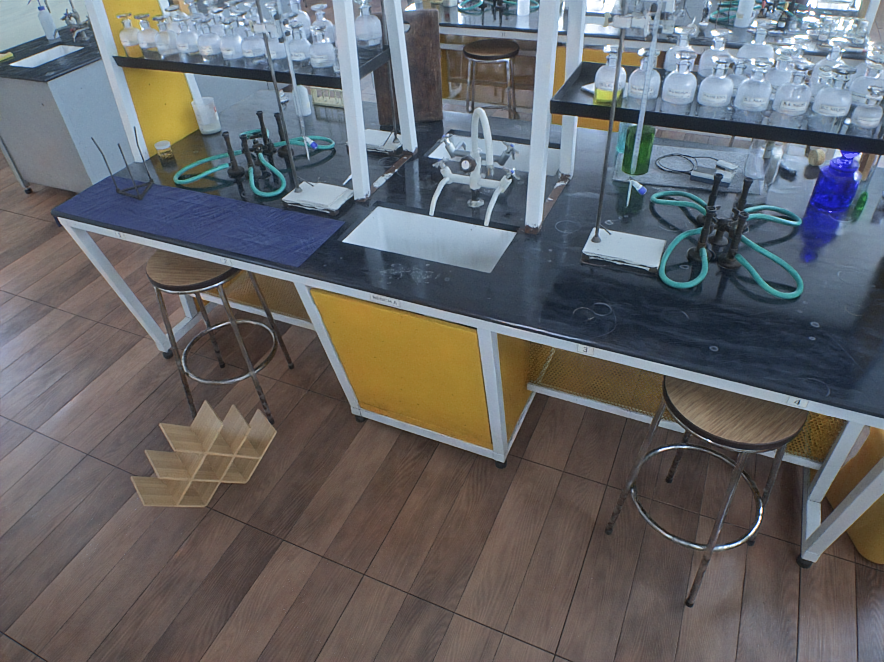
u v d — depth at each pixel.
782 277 1.562
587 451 2.186
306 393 2.479
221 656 1.717
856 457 1.854
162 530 2.035
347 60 1.712
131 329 2.850
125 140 3.757
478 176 1.856
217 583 1.884
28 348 2.788
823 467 1.812
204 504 2.097
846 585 1.767
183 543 1.995
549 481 2.100
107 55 2.075
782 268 1.590
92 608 1.841
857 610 1.711
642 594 1.787
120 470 2.233
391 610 1.793
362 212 1.923
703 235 1.599
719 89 1.452
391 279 1.646
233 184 2.119
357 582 1.864
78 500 2.142
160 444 2.316
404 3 7.198
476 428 2.024
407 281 1.635
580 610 1.763
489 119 2.419
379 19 2.167
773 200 1.848
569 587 1.816
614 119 1.519
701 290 1.540
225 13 4.229
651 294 1.538
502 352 1.757
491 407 1.866
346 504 2.076
